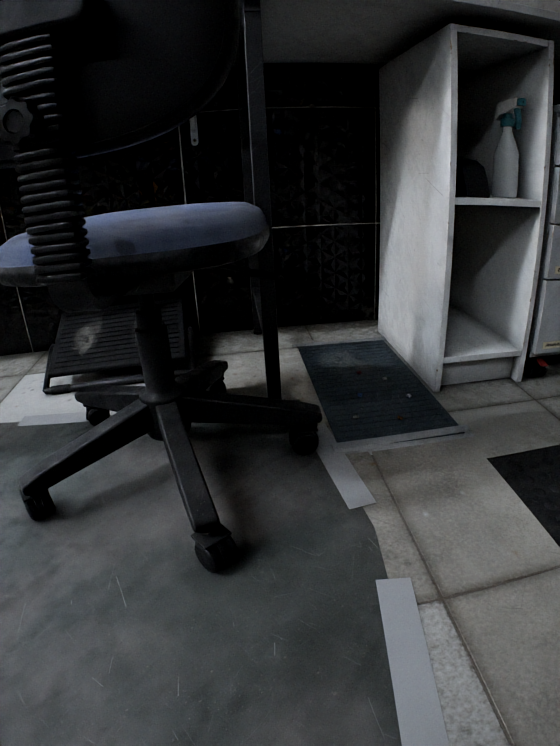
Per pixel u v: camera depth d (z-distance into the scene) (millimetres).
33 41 317
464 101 1081
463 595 519
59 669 434
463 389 1034
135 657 458
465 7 659
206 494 592
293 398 1037
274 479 768
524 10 648
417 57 846
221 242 517
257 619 510
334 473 774
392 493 717
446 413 933
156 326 703
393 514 672
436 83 791
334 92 1194
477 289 1193
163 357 723
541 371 1050
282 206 1326
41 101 345
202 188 1271
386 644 466
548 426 861
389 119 1072
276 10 705
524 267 960
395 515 669
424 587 539
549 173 849
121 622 502
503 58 843
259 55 675
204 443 879
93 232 495
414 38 872
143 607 525
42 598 529
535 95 796
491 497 685
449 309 1321
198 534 579
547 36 756
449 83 742
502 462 762
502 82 896
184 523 672
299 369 1181
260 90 702
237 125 1205
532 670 409
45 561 591
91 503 715
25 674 423
